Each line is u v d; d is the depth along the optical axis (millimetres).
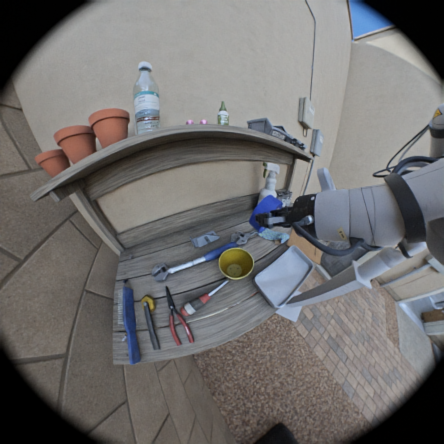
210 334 147
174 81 96
